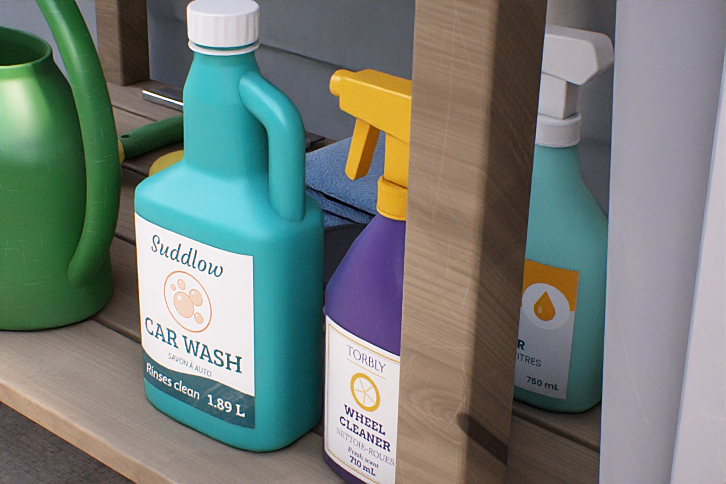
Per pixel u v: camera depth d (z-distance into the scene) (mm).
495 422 673
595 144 1227
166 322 870
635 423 432
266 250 805
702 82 367
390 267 759
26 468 1256
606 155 1223
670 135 381
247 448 871
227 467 858
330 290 802
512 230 626
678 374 411
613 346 435
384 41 1347
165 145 1369
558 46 837
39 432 1311
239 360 841
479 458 671
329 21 1389
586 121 1216
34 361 973
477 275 614
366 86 741
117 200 960
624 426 439
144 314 887
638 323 416
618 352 432
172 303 859
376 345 775
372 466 811
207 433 885
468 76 577
